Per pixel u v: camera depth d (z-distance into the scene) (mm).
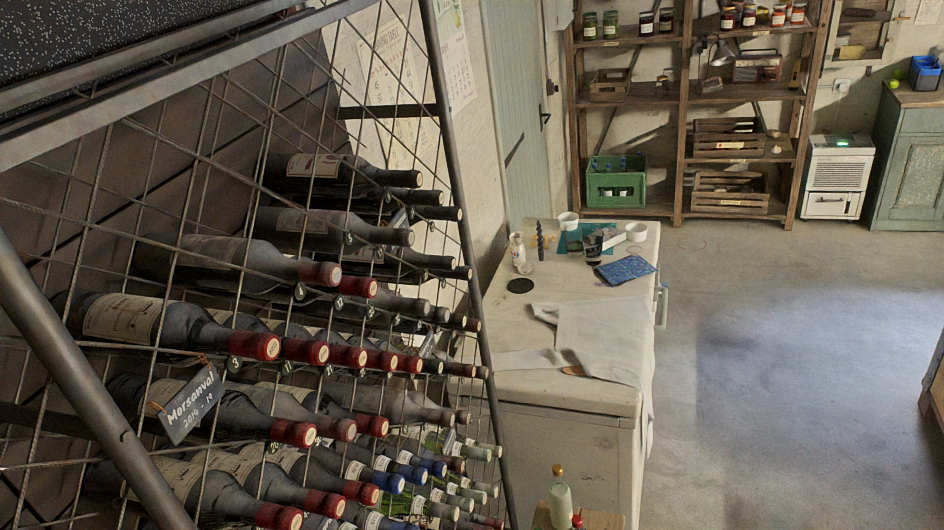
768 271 3442
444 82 1144
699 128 3890
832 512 2166
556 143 3697
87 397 480
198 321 652
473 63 2193
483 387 1596
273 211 1004
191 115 894
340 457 1003
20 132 443
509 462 1930
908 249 3433
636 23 3781
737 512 2217
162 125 845
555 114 3624
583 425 1725
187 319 649
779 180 4049
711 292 3351
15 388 675
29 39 715
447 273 1228
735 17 3344
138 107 531
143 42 768
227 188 973
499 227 2625
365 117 1243
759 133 3527
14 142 435
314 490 800
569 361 1771
